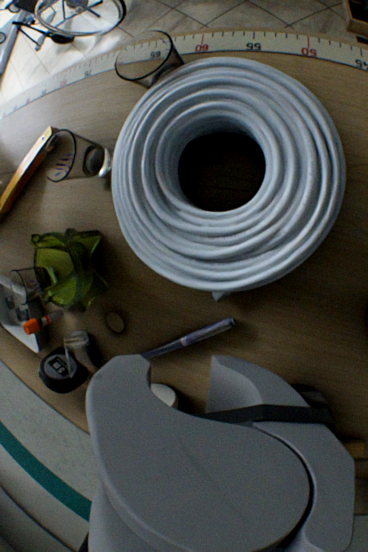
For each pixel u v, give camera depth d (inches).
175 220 5.84
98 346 12.09
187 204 5.84
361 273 6.17
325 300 6.91
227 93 4.28
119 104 7.56
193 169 7.39
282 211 4.75
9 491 6.08
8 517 4.42
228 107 4.43
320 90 4.89
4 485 6.26
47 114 9.10
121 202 6.33
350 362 7.03
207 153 7.04
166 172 5.84
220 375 4.38
